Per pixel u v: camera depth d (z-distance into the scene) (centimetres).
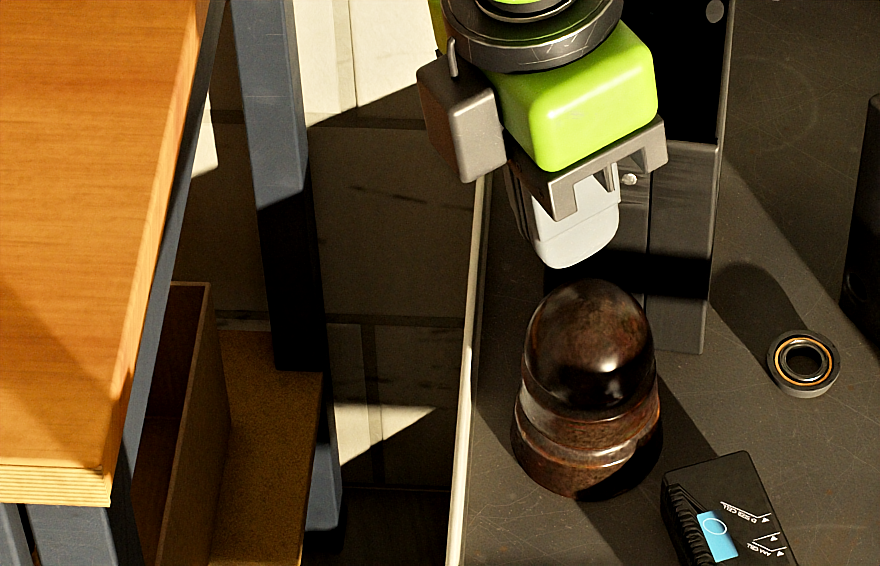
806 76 113.4
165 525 153.7
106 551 105.4
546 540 95.3
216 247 182.9
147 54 114.0
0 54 114.2
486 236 106.8
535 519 96.0
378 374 193.3
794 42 115.0
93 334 102.0
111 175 108.5
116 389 100.2
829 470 97.4
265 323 189.3
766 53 114.5
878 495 96.5
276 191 168.0
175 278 185.9
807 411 99.6
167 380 176.2
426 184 176.1
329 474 192.7
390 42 165.4
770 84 113.0
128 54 114.0
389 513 203.0
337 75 168.4
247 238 181.9
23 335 102.0
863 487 96.8
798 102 112.2
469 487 97.2
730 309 103.5
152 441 178.0
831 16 116.2
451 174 175.1
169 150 110.7
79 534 104.5
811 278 104.6
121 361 101.2
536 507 96.4
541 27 80.5
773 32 115.5
